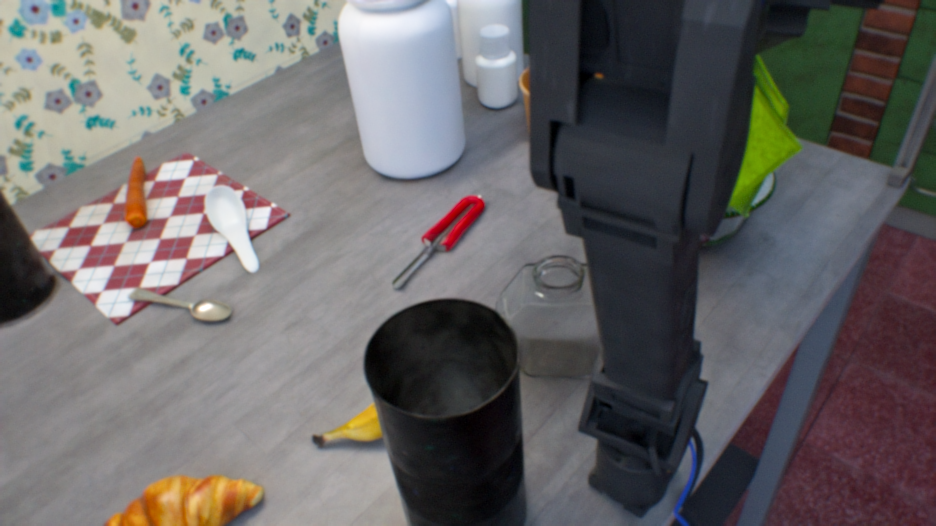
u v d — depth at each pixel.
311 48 1.271
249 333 0.765
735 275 0.771
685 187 0.300
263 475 0.631
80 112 1.014
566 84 0.296
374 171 0.978
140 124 1.089
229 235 0.880
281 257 0.856
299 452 0.646
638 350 0.445
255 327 0.771
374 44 0.823
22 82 0.941
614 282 0.389
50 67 0.960
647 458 0.537
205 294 0.817
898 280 1.992
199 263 0.854
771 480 1.301
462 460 0.452
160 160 1.047
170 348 0.757
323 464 0.635
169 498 0.573
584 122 0.311
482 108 1.083
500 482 0.489
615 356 0.470
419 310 0.496
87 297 0.824
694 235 0.372
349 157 1.010
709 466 0.619
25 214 0.970
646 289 0.378
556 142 0.328
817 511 1.507
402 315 0.490
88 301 0.825
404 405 0.541
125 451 0.662
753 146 0.620
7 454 0.669
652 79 0.303
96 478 0.642
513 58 1.036
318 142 1.048
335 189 0.954
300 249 0.864
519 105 1.081
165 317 0.794
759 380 0.664
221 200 0.908
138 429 0.680
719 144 0.275
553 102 0.305
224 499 0.588
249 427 0.671
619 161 0.304
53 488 0.637
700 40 0.255
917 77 1.874
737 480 1.323
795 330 0.706
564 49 0.287
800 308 0.727
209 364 0.736
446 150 0.937
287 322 0.772
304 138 1.059
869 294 1.961
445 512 0.495
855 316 1.906
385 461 0.632
